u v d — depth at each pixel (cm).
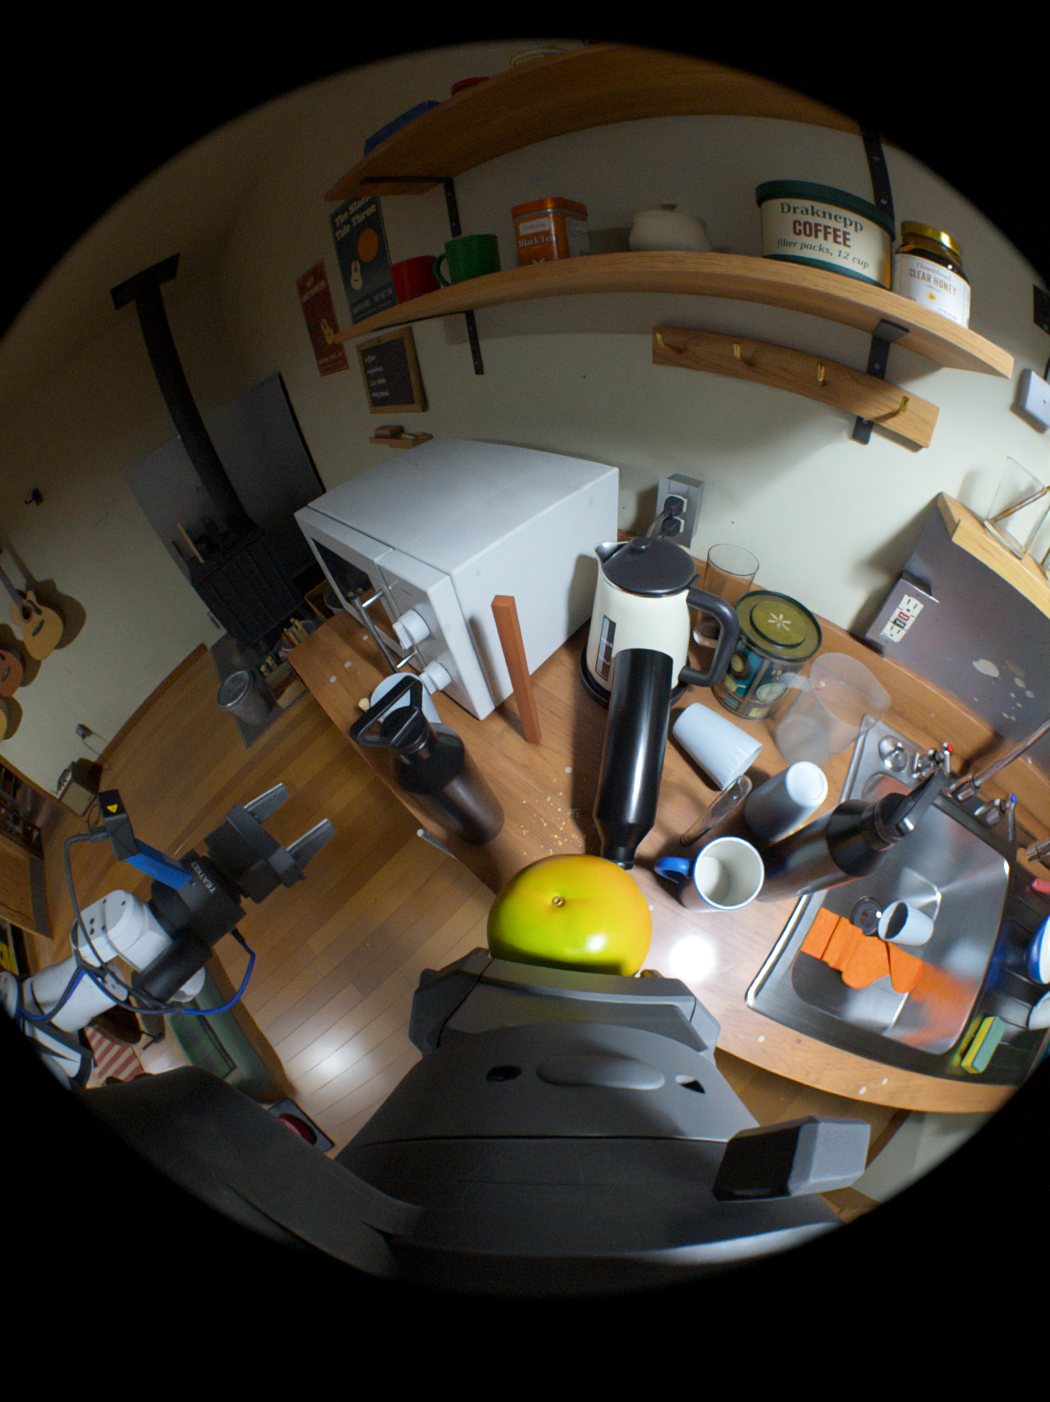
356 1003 91.6
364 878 123.5
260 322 94.2
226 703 160.4
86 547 111.3
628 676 42.8
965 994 16.8
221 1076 49.9
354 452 122.8
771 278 13.4
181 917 18.5
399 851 130.4
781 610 46.6
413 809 49.7
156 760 161.9
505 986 10.6
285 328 88.7
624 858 37.9
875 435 30.0
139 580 155.8
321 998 91.2
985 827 31.2
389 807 142.2
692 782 48.5
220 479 143.1
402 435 89.6
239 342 119.5
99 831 13.3
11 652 68.1
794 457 40.7
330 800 145.0
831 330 24.4
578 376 53.4
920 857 43.4
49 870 91.5
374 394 87.1
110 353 59.0
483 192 28.8
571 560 53.9
